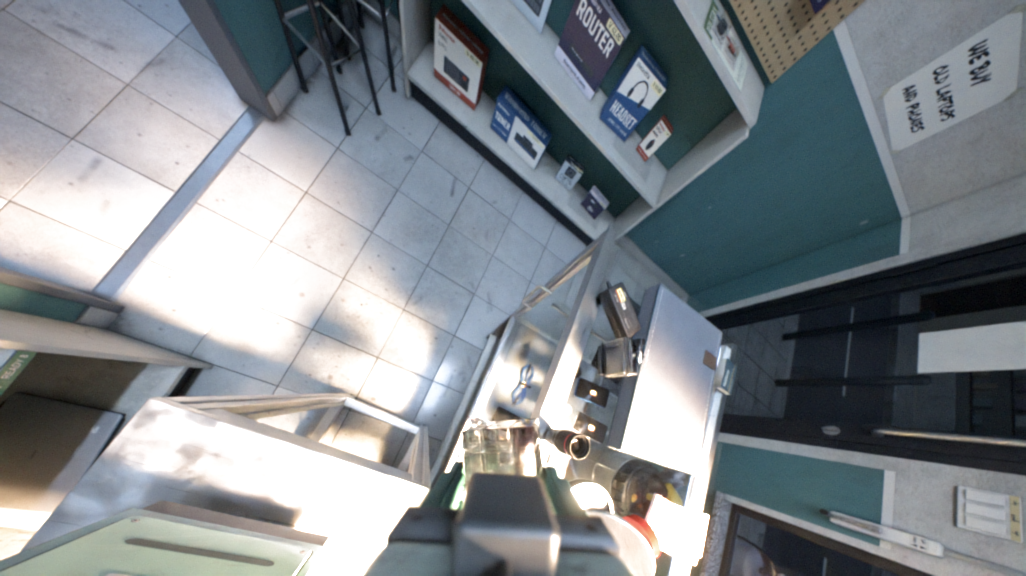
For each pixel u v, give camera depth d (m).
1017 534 0.647
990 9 0.655
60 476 0.660
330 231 1.036
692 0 0.717
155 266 0.827
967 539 0.702
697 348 0.472
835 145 0.970
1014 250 0.834
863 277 1.130
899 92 0.814
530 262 1.444
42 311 0.650
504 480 0.088
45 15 0.747
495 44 1.065
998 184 0.908
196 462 0.305
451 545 0.079
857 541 0.853
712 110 1.006
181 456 0.300
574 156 1.354
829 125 0.931
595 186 1.388
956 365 0.847
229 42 0.747
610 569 0.072
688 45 0.883
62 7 0.761
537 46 0.935
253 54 0.821
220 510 0.313
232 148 0.912
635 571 0.284
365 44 1.111
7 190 0.711
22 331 0.511
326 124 1.040
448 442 1.113
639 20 0.873
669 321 0.438
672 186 1.150
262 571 0.228
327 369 1.018
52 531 0.260
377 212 1.112
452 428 1.122
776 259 1.460
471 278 1.290
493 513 0.067
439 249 1.224
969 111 0.799
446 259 1.238
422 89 1.120
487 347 1.204
